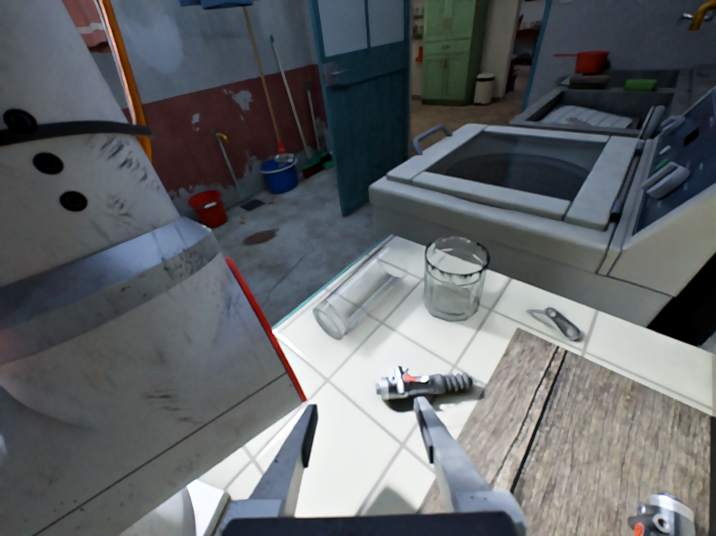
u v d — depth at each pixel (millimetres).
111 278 113
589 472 248
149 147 162
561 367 323
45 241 107
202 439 140
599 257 451
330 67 1723
